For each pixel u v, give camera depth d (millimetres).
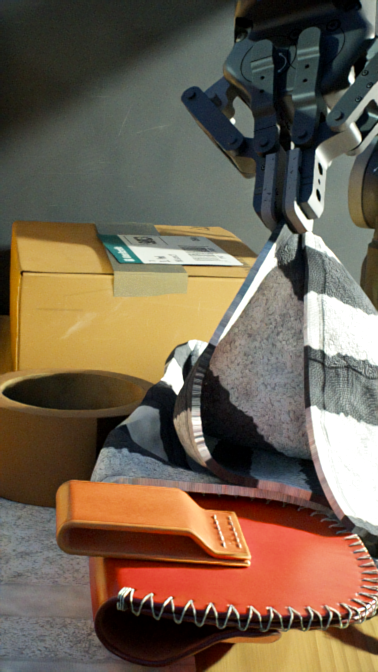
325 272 635
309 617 487
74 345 857
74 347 858
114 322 858
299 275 635
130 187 1140
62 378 740
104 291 853
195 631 523
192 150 1134
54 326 853
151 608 482
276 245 626
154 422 660
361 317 639
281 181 644
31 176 1138
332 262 640
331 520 591
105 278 852
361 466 616
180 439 623
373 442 627
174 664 507
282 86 669
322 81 659
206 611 480
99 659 508
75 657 508
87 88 1122
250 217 1147
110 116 1127
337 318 630
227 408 626
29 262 876
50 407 742
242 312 622
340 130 639
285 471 641
